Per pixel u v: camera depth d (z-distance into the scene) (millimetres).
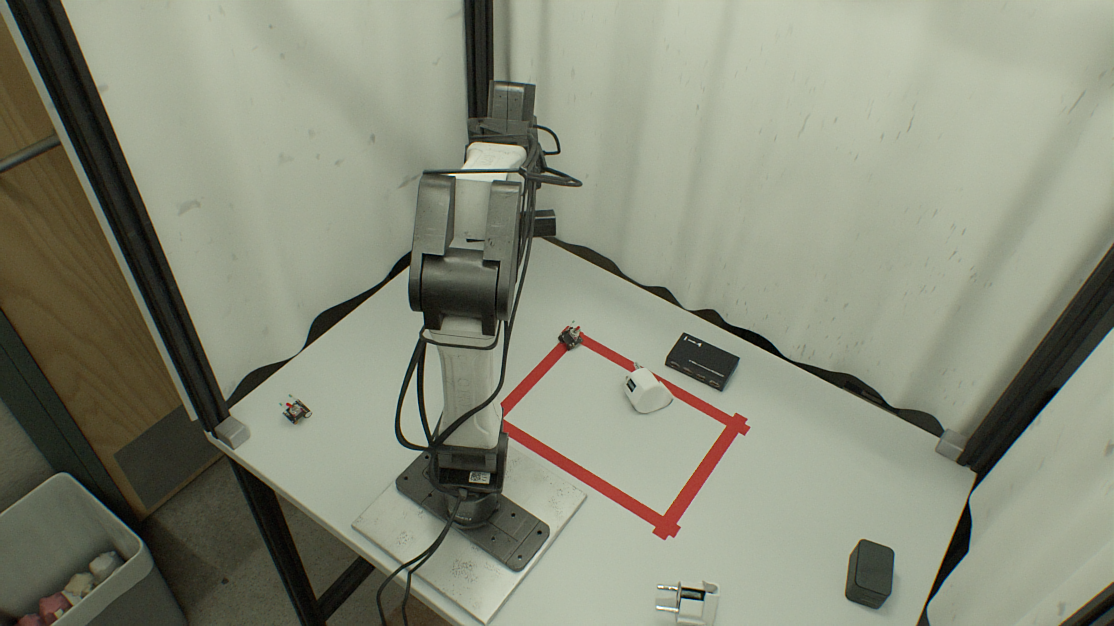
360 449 1078
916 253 1018
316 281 1197
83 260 1450
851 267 1069
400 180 1235
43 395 1497
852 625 942
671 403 1152
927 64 860
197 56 832
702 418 1136
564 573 971
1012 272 958
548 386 1164
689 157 1130
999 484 991
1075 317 882
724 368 1171
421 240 718
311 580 1826
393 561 972
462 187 744
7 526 1534
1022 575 702
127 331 1604
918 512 1048
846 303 1113
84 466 1660
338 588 1600
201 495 1960
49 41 667
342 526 1001
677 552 996
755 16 938
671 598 955
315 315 1233
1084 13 752
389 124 1154
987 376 1041
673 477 1069
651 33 1033
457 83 1222
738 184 1104
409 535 985
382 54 1077
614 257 1340
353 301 2171
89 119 734
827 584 976
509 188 719
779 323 1204
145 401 1730
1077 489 706
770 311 1208
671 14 999
